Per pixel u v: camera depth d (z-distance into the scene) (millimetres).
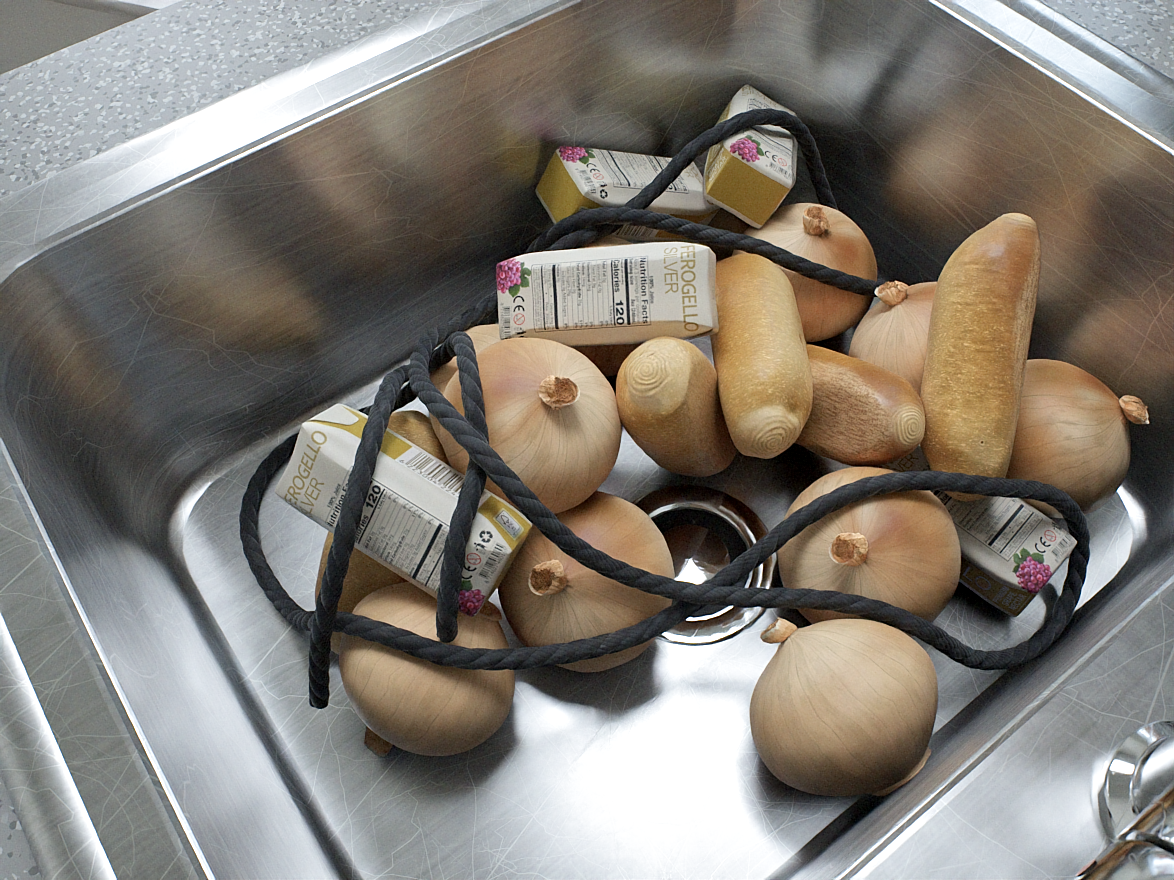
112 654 320
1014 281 444
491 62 487
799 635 425
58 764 290
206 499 539
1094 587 497
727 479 537
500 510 419
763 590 434
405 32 477
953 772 286
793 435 456
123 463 490
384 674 405
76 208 419
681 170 534
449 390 437
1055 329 522
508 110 513
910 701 390
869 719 385
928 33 498
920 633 431
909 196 562
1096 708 292
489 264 579
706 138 531
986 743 290
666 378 423
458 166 517
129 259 437
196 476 542
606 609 430
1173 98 438
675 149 613
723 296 490
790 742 398
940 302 464
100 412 470
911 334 503
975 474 452
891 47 521
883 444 457
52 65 478
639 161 561
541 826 442
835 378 479
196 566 517
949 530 446
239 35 486
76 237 415
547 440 417
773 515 525
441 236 542
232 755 384
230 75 469
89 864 274
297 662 487
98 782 287
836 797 445
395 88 463
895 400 455
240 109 450
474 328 513
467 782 453
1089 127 451
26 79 472
